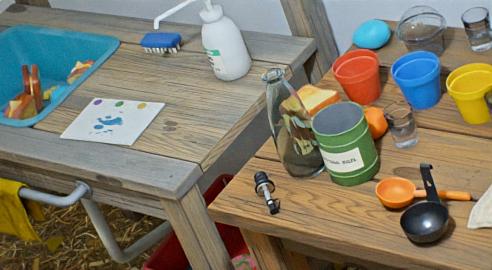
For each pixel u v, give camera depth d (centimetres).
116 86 271.1
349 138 207.6
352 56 234.1
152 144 248.1
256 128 316.8
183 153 242.0
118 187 247.5
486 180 204.0
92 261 356.2
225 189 224.9
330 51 267.3
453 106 223.1
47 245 368.8
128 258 326.2
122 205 251.7
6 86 309.0
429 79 220.0
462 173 207.4
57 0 331.5
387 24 252.3
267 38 266.9
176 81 264.7
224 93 254.8
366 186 212.7
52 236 371.6
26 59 311.8
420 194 203.3
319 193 215.3
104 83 273.8
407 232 197.7
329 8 269.7
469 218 197.3
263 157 229.3
